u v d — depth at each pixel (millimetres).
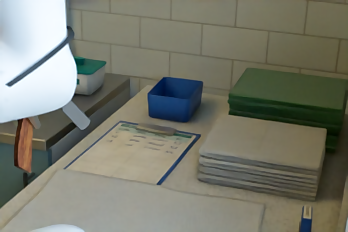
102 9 1928
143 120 1651
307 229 1112
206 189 1314
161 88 1759
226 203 1253
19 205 1233
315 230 1179
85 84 1790
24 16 537
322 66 1762
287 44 1772
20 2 534
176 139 1536
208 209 1230
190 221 1189
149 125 1589
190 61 1892
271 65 1811
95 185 1306
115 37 1948
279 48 1784
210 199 1266
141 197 1265
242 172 1309
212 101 1796
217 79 1884
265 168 1284
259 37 1792
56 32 556
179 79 1767
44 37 548
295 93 1535
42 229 625
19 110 555
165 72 1934
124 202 1248
